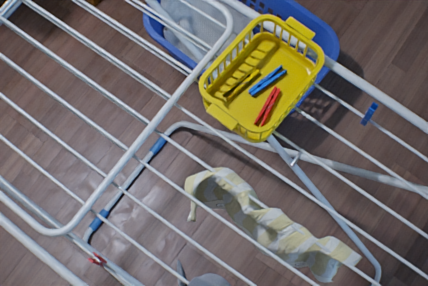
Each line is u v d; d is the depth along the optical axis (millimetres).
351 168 1236
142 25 1999
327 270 976
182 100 1908
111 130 1880
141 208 1798
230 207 1015
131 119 1891
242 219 1051
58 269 855
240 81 934
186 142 1863
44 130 908
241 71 950
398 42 1966
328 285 1715
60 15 2020
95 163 1846
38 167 889
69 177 1833
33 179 1832
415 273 1719
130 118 1892
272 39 962
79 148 1863
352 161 1835
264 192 1808
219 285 878
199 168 1836
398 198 1794
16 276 1734
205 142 1862
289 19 903
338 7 2011
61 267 857
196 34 1879
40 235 1775
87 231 1753
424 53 1952
